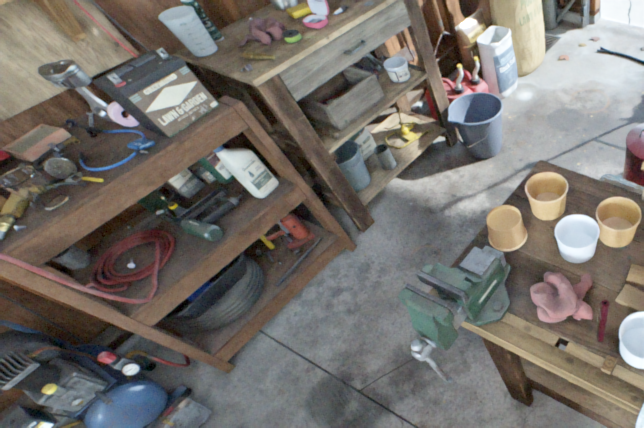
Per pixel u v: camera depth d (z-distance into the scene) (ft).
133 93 3.555
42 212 3.400
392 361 5.395
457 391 5.149
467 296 2.154
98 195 3.545
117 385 4.423
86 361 4.497
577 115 8.265
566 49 9.716
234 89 5.143
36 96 3.927
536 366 4.405
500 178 7.292
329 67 5.036
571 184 3.147
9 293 4.498
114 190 3.626
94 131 3.922
